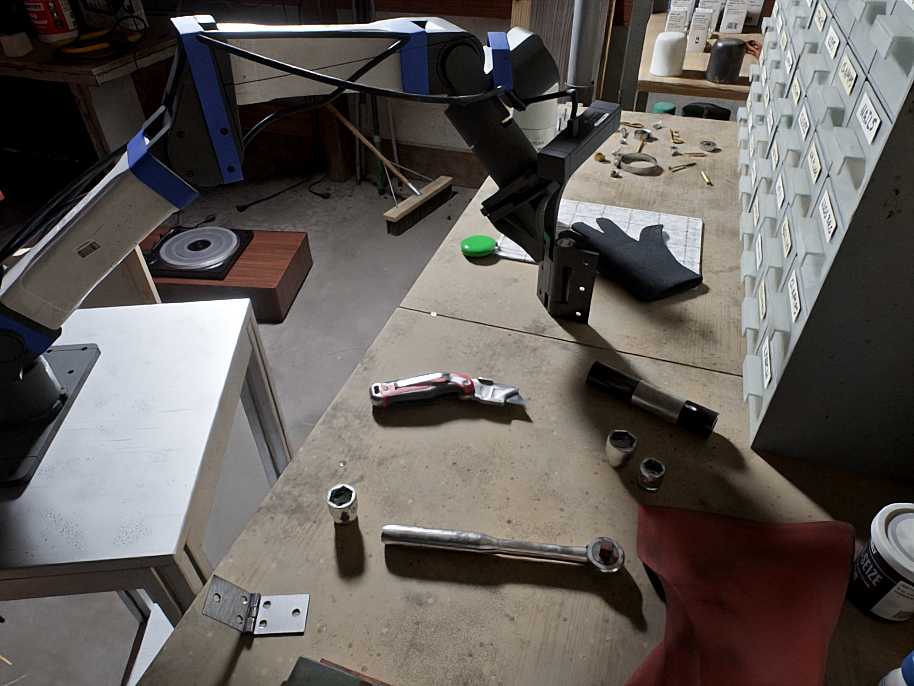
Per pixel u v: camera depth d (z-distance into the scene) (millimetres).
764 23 1875
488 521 534
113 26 2613
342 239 2669
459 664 443
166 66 2600
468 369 687
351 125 2777
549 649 450
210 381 684
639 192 1015
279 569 503
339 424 626
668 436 606
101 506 558
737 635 430
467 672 439
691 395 649
